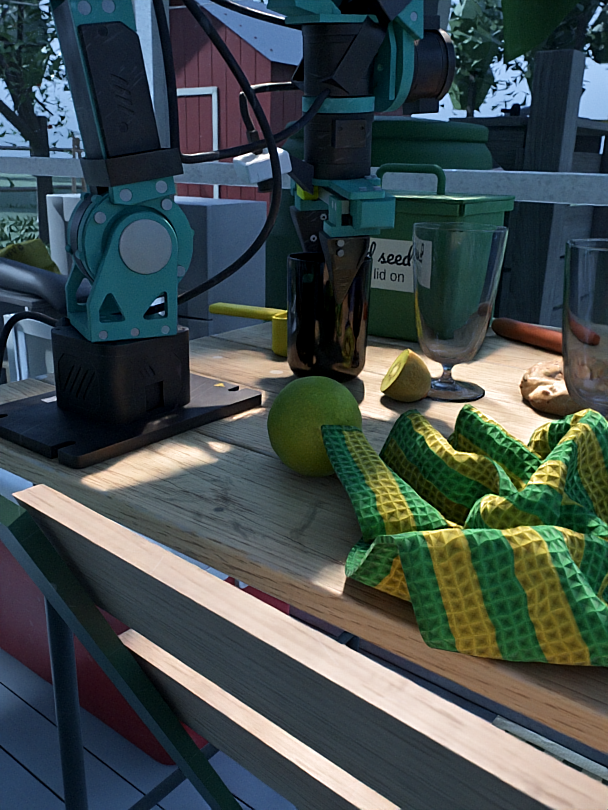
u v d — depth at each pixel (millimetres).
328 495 435
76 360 520
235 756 309
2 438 510
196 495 431
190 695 286
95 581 261
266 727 263
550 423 399
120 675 291
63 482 457
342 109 552
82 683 1243
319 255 664
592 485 367
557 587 285
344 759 205
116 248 487
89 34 449
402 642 318
